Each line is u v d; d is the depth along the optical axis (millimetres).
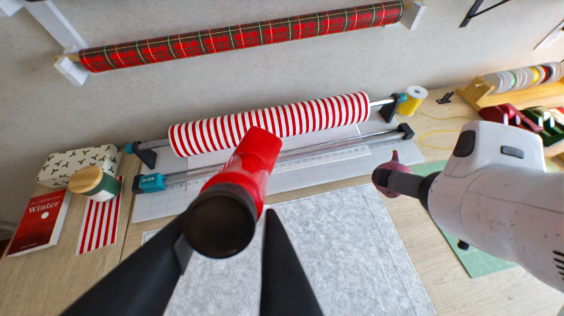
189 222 78
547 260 122
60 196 626
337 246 518
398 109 757
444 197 205
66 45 457
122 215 602
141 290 65
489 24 651
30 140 671
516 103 753
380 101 641
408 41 643
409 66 730
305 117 590
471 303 442
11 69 490
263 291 66
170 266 80
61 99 576
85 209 619
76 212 616
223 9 474
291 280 69
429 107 770
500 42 721
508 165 179
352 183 615
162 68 560
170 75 581
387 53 665
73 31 444
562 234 115
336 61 652
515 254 142
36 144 689
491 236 162
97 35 467
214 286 486
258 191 103
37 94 551
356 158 638
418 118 743
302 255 512
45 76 518
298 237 536
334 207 575
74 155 671
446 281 467
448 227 207
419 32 625
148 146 597
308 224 553
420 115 750
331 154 652
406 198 580
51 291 503
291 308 60
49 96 562
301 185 598
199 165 658
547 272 125
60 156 673
